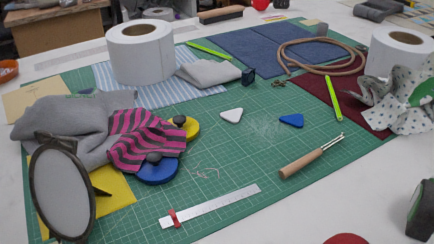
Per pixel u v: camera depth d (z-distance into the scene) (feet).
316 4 4.107
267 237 1.349
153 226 1.391
